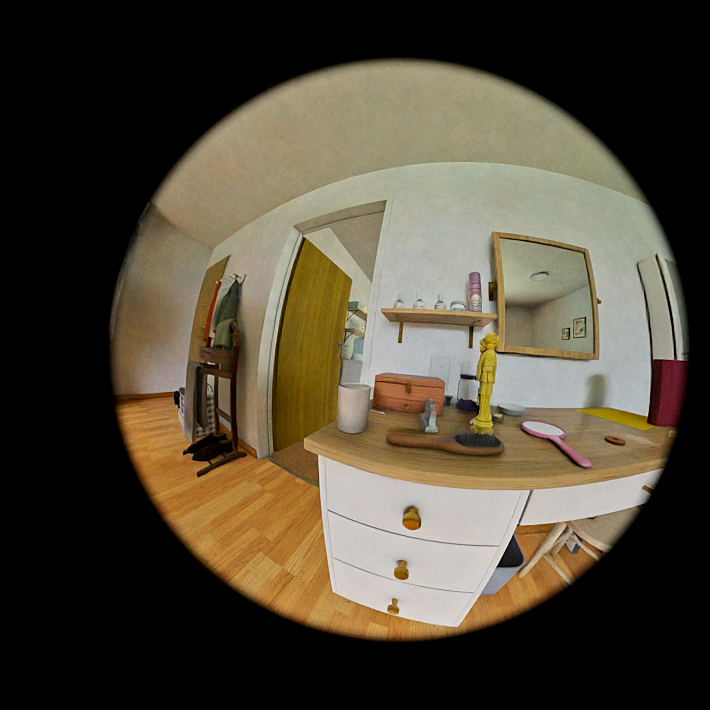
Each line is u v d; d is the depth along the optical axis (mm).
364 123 518
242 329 979
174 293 1096
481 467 191
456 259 671
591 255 507
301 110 388
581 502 134
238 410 925
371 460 204
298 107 368
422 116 471
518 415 433
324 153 687
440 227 703
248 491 558
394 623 171
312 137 562
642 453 116
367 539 207
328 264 1467
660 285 304
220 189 726
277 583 217
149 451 398
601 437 211
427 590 165
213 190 706
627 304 440
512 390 571
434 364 644
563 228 552
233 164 574
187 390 587
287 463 904
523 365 570
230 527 333
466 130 509
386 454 224
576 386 499
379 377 461
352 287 2231
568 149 394
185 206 717
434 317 573
